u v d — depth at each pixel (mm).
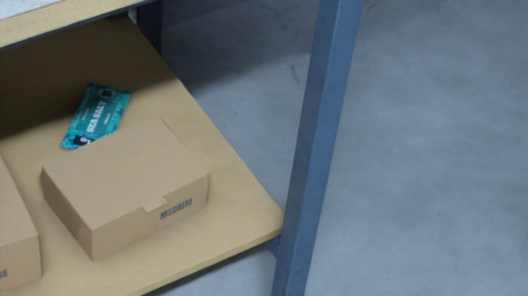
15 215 1618
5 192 1645
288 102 2306
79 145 1854
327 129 1553
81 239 1705
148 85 1974
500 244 2105
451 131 2296
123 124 1905
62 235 1733
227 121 2253
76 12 1100
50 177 1708
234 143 2214
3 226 1602
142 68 2002
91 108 1906
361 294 1996
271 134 2241
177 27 2430
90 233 1659
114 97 1929
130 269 1702
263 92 2319
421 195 2170
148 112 1930
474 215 2148
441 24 2525
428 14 2544
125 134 1782
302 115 1560
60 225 1746
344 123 2281
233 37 2425
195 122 1924
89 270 1693
